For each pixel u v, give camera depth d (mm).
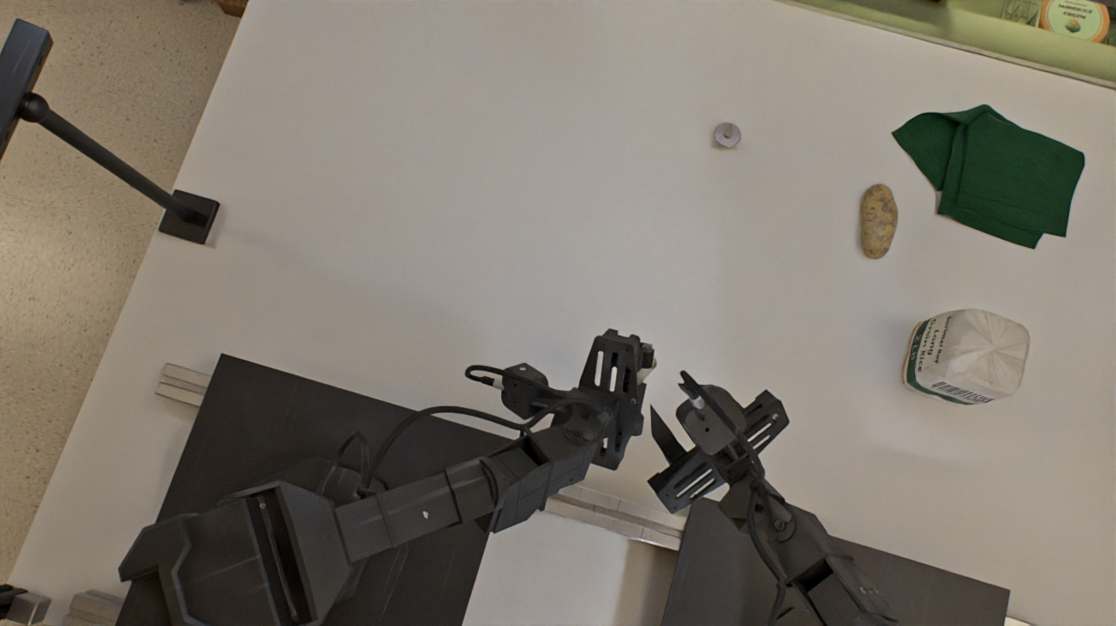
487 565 993
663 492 769
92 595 967
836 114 1114
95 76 1869
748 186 1093
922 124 1107
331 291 1058
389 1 1140
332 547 566
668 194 1089
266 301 1055
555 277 1065
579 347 1047
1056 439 1031
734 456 731
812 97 1119
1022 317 1061
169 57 1880
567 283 1064
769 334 1053
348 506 590
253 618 521
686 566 951
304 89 1113
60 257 1785
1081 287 1070
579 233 1077
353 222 1077
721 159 1100
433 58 1124
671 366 1044
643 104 1114
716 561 953
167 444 1018
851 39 1136
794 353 1049
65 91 1861
